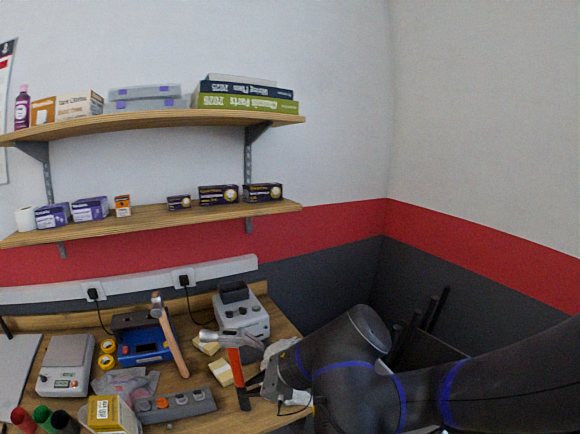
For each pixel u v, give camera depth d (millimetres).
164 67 593
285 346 655
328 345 312
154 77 588
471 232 876
